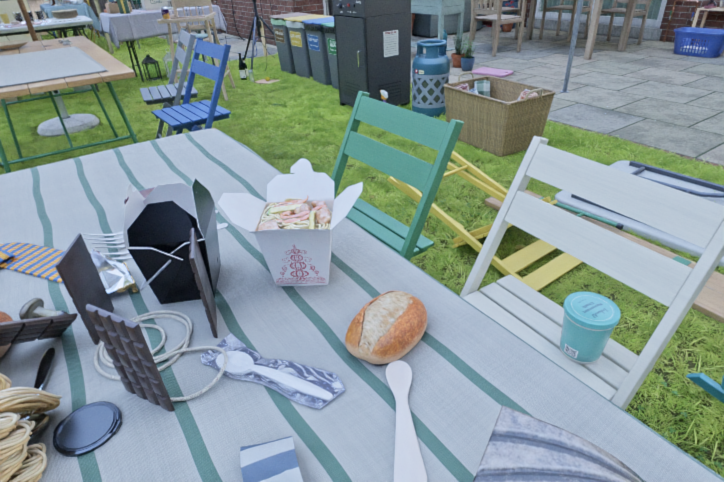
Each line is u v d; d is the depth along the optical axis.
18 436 0.394
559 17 6.908
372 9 3.456
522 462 0.280
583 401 0.452
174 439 0.441
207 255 0.580
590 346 0.864
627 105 3.839
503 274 1.902
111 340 0.439
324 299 0.613
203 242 0.566
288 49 5.275
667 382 1.390
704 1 5.774
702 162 2.742
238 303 0.614
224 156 1.080
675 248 1.990
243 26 8.140
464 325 0.553
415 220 1.193
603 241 0.866
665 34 6.207
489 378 0.487
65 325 0.543
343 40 3.779
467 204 2.389
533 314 1.027
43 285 0.668
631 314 1.652
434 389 0.479
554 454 0.284
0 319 0.554
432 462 0.410
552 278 1.811
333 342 0.544
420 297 0.602
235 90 4.822
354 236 0.739
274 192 0.656
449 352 0.522
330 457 0.418
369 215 1.454
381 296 0.542
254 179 0.958
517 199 1.022
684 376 1.393
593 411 0.441
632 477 0.277
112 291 0.649
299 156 3.081
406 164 1.236
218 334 0.564
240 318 0.588
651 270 0.797
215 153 1.101
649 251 0.802
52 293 0.651
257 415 0.461
